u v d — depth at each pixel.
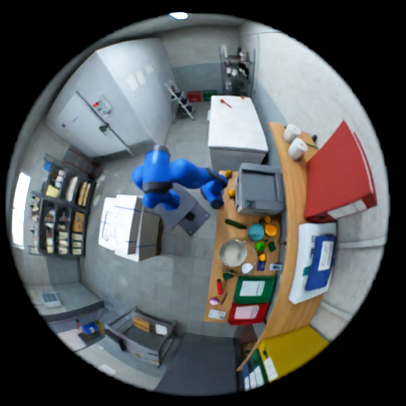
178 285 1.587
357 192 0.085
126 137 1.793
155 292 1.597
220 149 1.136
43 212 1.012
